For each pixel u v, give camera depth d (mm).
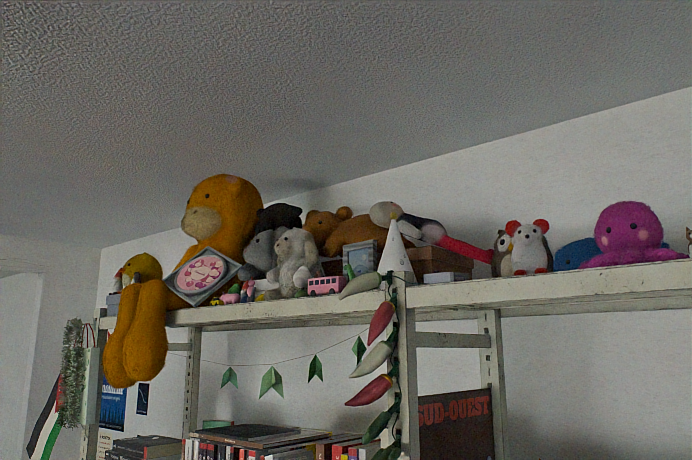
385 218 1271
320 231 1375
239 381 2147
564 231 1396
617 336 1273
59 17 987
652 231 810
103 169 1801
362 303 1046
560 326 1363
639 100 1326
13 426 2850
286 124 1454
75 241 2951
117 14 979
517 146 1522
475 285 894
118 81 1220
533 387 1382
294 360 1964
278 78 1210
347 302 1071
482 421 1174
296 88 1256
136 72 1181
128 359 1369
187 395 1989
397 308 988
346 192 1931
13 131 1490
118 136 1528
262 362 2076
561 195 1417
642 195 1288
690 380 1165
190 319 1419
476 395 1170
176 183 1954
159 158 1702
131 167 1783
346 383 1787
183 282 1458
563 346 1350
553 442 1328
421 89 1264
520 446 1380
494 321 1248
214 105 1340
